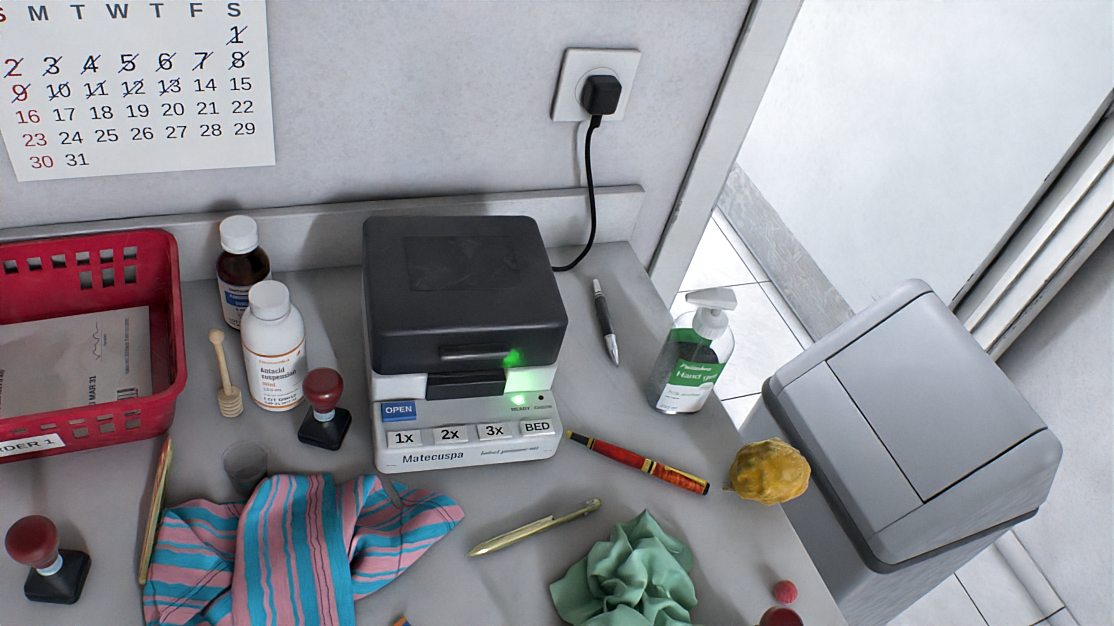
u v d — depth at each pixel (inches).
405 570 23.75
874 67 74.69
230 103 25.67
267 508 23.55
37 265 26.94
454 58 27.74
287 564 22.12
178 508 23.02
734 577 25.95
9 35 21.26
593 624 22.52
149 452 24.60
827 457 43.36
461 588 23.72
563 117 31.02
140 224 27.52
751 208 96.80
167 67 23.91
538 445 26.62
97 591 21.10
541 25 27.95
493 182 32.90
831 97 80.98
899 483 40.45
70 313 27.62
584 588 24.13
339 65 26.33
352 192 30.66
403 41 26.51
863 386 43.64
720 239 99.10
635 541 24.91
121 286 28.08
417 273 25.58
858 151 78.31
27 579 20.17
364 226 26.89
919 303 43.51
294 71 25.89
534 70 29.34
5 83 22.24
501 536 24.84
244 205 29.25
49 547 19.01
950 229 68.57
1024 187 60.88
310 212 29.90
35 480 22.96
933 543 40.10
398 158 30.21
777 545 27.20
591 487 27.38
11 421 20.92
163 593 20.82
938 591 67.90
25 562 18.72
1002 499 38.47
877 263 77.72
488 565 24.46
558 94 30.14
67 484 23.14
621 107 31.67
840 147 80.71
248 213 29.13
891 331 43.88
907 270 74.03
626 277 35.88
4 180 24.75
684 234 39.36
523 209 33.74
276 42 24.87
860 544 41.08
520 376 26.97
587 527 26.19
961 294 68.99
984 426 38.99
